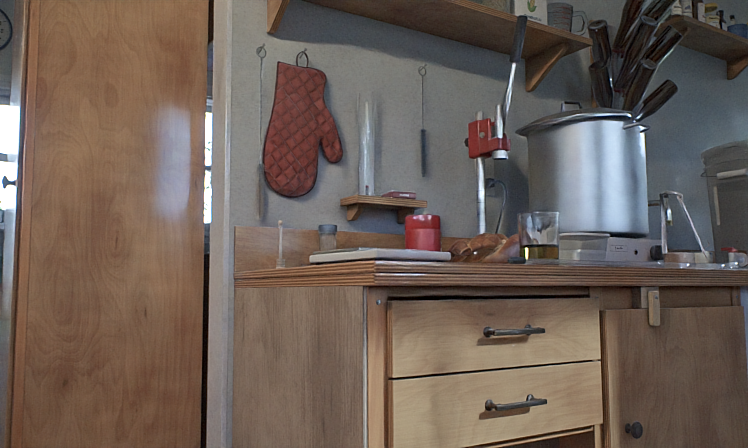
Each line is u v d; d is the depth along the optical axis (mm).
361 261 981
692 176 2463
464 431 1030
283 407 1194
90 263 1428
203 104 1595
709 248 2487
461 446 1024
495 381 1073
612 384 1229
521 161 1975
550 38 1851
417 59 1787
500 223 1907
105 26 1484
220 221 1473
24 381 1343
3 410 1430
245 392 1360
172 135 1548
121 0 1508
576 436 1255
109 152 1467
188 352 1528
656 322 1296
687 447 1341
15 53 1687
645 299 1302
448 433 1012
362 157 1665
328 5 1631
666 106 2407
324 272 1078
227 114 1477
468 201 1847
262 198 1484
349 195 1635
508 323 1099
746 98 2723
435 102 1810
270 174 1499
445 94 1832
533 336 1128
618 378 1240
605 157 1568
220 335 1439
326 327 1064
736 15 2732
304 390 1123
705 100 2553
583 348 1195
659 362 1312
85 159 1439
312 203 1576
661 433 1298
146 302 1485
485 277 1063
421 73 1791
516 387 1097
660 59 2410
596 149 1572
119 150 1479
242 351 1385
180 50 1574
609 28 2157
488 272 1066
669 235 2354
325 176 1602
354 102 1665
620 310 1259
